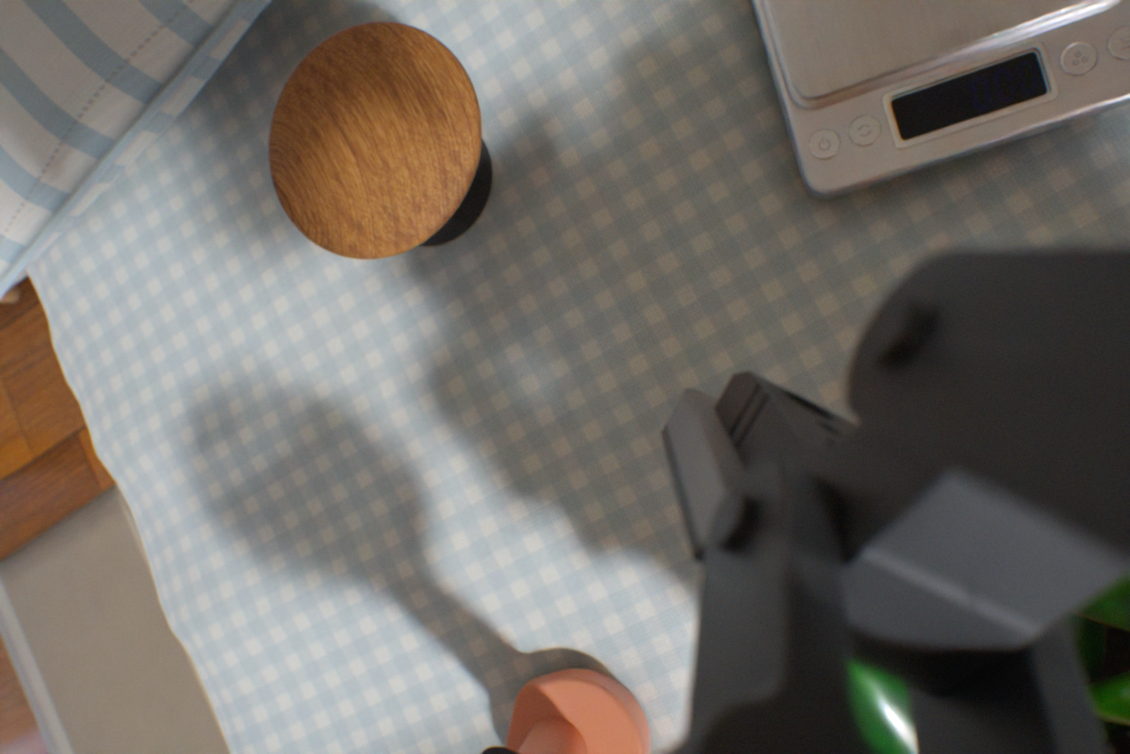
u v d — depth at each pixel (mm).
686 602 323
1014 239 288
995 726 51
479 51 347
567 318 337
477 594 349
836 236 306
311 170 295
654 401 325
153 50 310
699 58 320
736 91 316
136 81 315
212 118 387
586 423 333
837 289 306
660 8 324
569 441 336
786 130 311
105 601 1057
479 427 346
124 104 320
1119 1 266
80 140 321
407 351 359
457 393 351
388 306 361
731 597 53
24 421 1106
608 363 331
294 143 299
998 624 50
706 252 320
